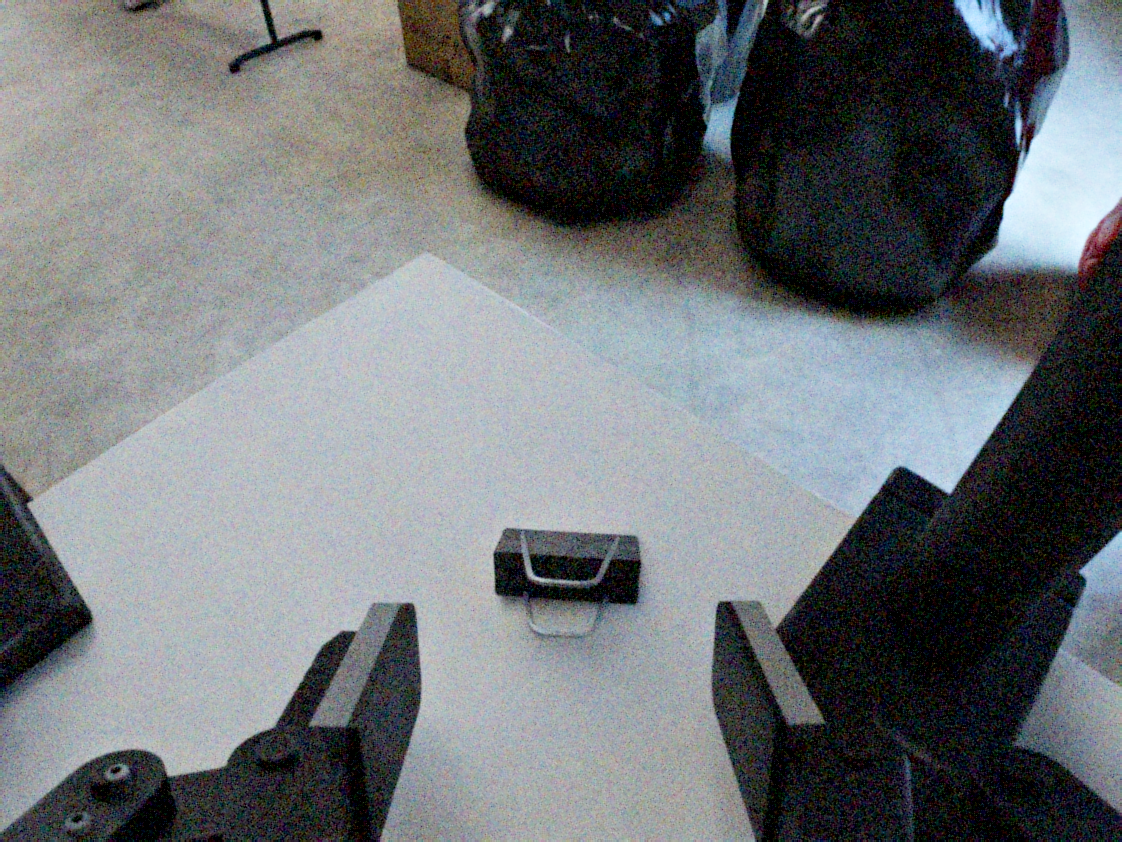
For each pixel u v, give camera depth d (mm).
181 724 141
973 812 74
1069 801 70
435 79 1984
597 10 1226
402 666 114
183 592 161
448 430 192
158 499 178
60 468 1085
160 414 1159
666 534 170
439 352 212
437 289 232
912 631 134
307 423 195
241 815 71
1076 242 1459
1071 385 86
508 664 150
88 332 1300
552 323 1291
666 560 166
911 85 966
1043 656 135
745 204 1286
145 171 1696
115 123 1887
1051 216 1524
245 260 1434
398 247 1450
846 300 1302
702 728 140
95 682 146
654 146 1353
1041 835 66
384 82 1981
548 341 215
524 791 133
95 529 172
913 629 134
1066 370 88
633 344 1252
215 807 78
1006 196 1073
